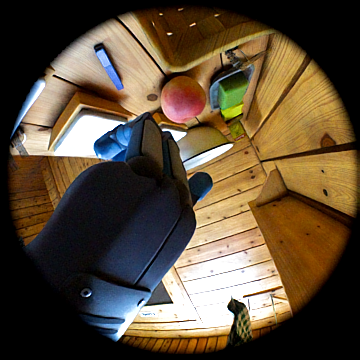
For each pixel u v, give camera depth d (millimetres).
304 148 329
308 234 303
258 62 304
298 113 287
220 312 1039
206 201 1010
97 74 185
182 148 513
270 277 922
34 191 2116
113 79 192
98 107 199
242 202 945
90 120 236
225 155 953
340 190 248
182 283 1110
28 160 1372
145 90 261
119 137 85
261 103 458
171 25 124
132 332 1330
